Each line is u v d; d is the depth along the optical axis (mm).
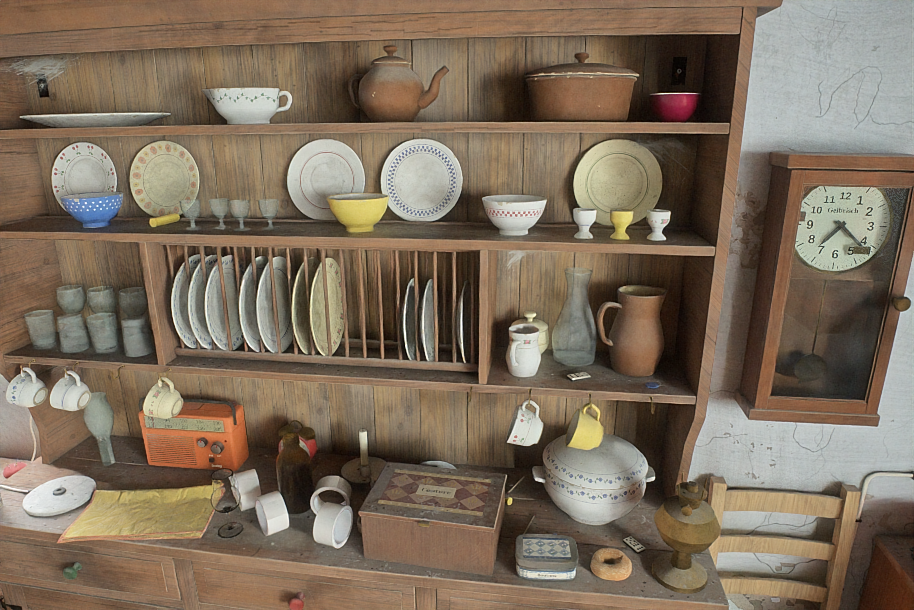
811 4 1247
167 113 1391
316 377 1394
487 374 1354
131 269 1657
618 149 1368
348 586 1329
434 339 1380
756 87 1311
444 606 1310
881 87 1273
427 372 1405
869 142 1309
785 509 1568
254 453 1744
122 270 1663
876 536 1578
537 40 1333
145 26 1208
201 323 1469
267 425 1745
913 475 1509
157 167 1544
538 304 1516
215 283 1449
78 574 1450
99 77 1505
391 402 1661
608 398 1303
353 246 1287
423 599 1315
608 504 1339
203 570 1384
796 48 1276
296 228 1395
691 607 1191
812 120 1313
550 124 1152
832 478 1560
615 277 1466
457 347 1502
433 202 1450
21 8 1192
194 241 1336
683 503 1197
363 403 1675
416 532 1271
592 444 1270
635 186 1378
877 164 1211
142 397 1629
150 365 1453
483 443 1657
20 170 1542
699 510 1191
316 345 1386
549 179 1420
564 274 1483
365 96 1241
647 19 1073
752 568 1675
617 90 1178
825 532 1608
